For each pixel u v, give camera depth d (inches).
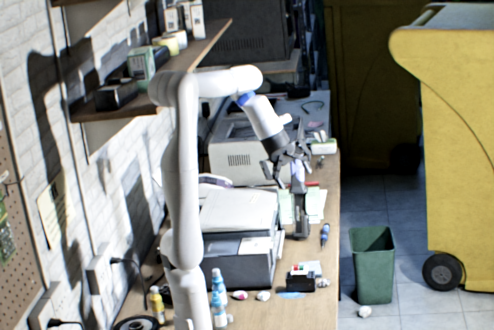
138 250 99.31
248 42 135.72
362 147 198.99
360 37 184.20
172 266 75.78
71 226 75.85
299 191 97.69
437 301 139.90
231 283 89.96
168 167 71.04
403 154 195.77
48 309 66.12
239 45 136.14
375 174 199.89
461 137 128.28
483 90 121.96
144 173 103.53
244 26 134.33
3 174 58.59
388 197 185.44
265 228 90.88
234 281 89.79
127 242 94.68
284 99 164.67
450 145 129.80
